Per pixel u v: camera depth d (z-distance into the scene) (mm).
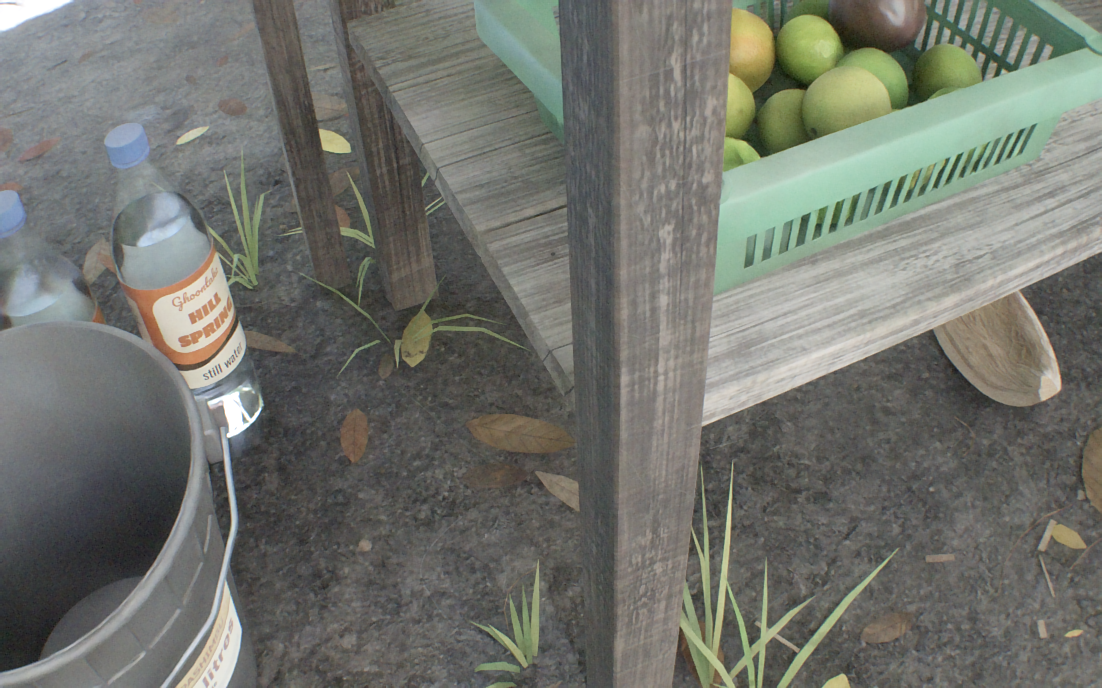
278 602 838
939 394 959
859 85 588
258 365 1026
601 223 417
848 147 519
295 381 1009
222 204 1210
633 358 459
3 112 1416
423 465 933
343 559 866
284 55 896
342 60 888
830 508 879
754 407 962
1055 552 826
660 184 398
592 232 431
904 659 772
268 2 855
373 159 937
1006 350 955
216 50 1473
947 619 793
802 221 629
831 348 560
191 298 838
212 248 849
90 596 835
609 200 401
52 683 523
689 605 772
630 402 479
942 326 988
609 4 339
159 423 712
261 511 903
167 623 581
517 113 725
